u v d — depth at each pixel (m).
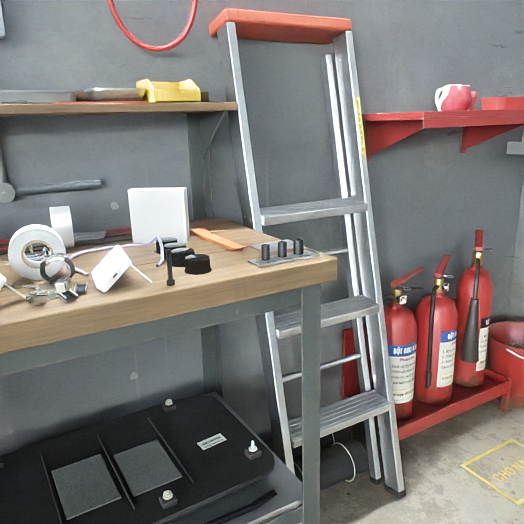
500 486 1.415
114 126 1.130
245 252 0.892
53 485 0.969
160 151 1.195
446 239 1.779
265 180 1.357
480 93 1.696
